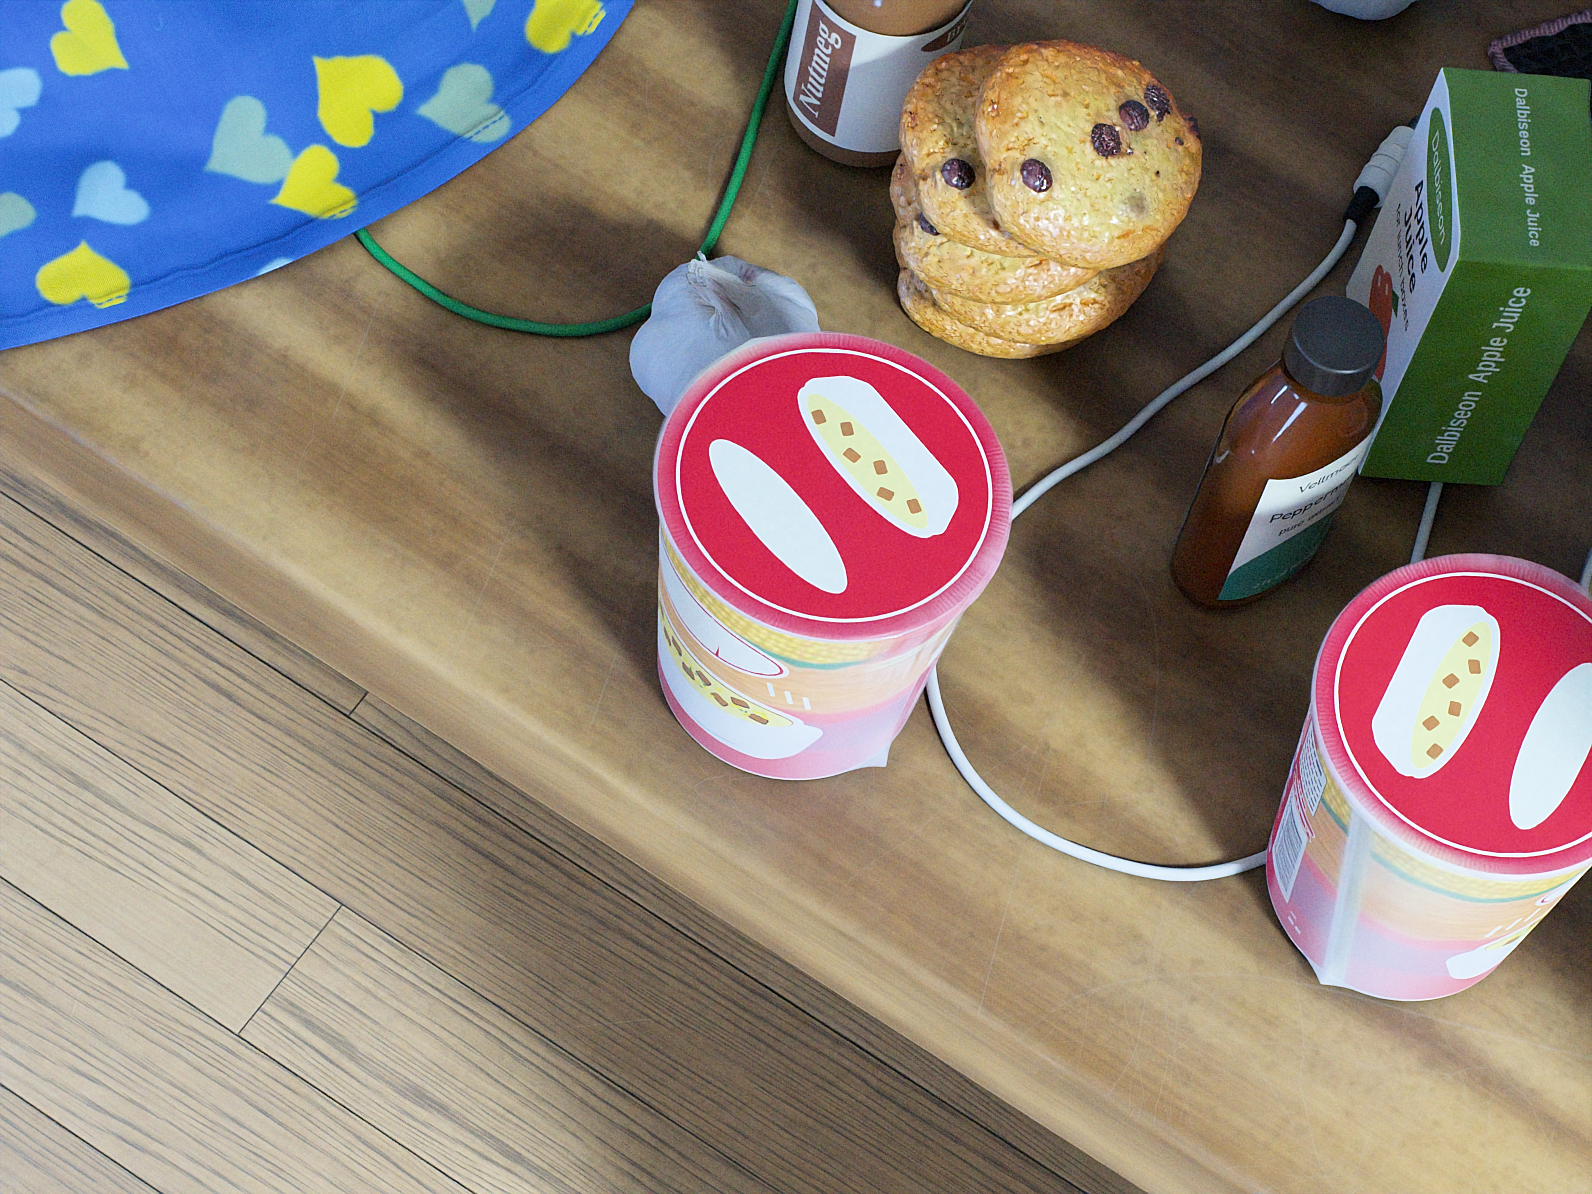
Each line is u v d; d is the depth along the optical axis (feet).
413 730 6.590
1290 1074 3.372
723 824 3.422
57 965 6.322
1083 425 3.655
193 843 6.448
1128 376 3.686
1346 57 3.891
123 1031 6.282
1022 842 3.446
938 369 3.665
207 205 3.653
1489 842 3.142
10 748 6.490
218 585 3.586
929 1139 6.353
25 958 6.321
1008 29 3.859
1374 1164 3.342
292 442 3.550
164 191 3.655
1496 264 3.359
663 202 3.718
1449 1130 3.364
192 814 6.472
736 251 3.701
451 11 3.732
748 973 6.454
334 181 3.670
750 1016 6.418
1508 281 3.379
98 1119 6.209
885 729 3.413
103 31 3.655
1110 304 3.585
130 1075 6.249
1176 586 3.585
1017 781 3.474
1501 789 3.166
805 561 3.199
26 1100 6.211
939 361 3.670
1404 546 3.633
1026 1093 3.420
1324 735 3.171
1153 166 3.482
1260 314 3.736
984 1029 3.376
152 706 6.556
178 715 6.553
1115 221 3.455
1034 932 3.407
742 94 3.786
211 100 3.663
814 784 3.450
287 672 6.614
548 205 3.701
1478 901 3.191
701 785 3.437
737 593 3.178
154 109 3.676
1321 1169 3.334
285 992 6.345
